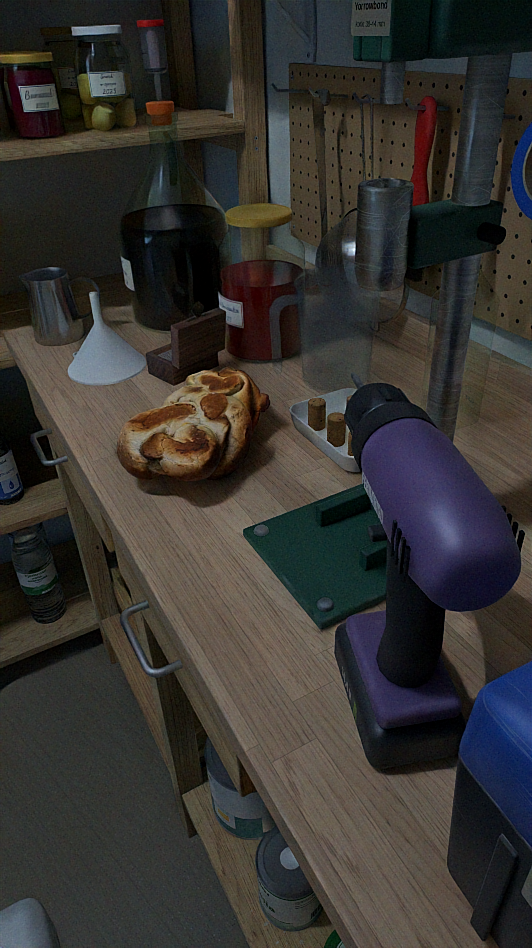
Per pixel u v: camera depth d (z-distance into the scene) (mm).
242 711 511
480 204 501
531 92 710
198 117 1252
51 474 1513
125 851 1270
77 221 1476
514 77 728
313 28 1011
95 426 879
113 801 1353
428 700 443
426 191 843
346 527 670
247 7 1101
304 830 435
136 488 759
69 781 1392
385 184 480
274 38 1120
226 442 745
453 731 451
